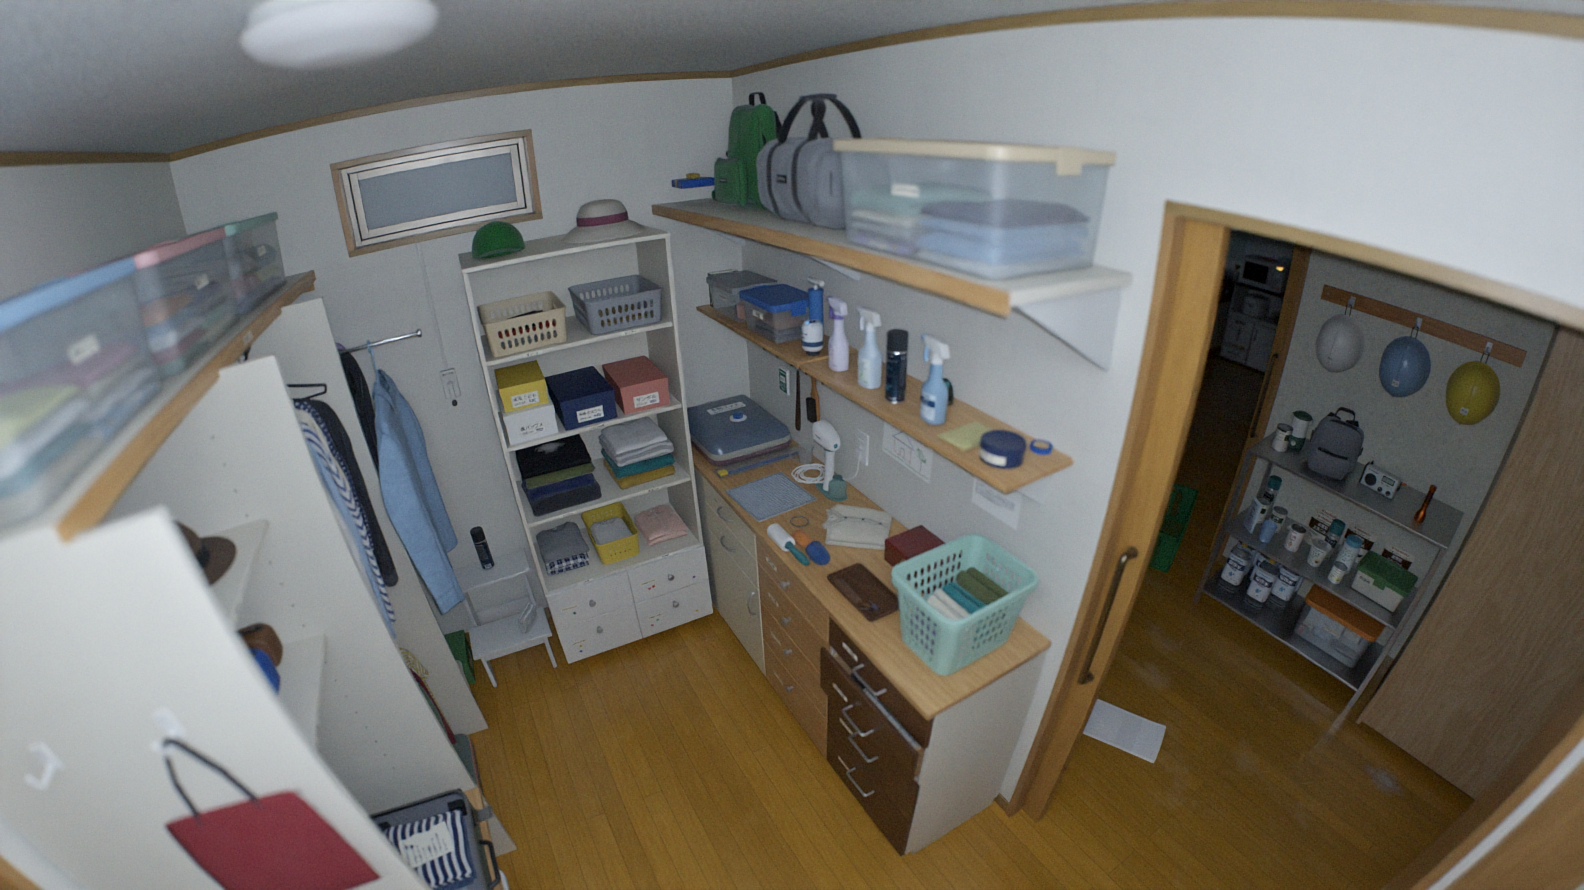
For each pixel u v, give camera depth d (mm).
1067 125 1173
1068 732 1712
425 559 1768
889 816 1846
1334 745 1969
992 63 1282
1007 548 1726
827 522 2132
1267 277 5266
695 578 2827
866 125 1753
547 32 1186
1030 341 1460
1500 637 1453
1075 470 1436
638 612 2752
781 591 2154
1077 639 1536
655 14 1145
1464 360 1755
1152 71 961
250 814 670
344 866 779
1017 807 1965
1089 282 1091
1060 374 1404
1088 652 1519
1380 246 714
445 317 2253
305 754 719
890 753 1656
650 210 2474
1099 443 1351
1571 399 1162
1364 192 710
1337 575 2170
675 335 2324
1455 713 1616
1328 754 1940
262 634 1150
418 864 1376
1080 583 1501
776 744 2349
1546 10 386
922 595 1848
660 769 2252
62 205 932
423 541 1751
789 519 2236
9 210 747
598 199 2354
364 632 1360
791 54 1929
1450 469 1888
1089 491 1411
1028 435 1544
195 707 613
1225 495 3681
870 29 1444
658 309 2278
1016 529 1673
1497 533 1444
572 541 2599
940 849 1903
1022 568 1581
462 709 2307
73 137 840
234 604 889
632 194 2410
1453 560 1829
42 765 509
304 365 1568
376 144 1868
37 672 482
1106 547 1391
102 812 574
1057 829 1912
